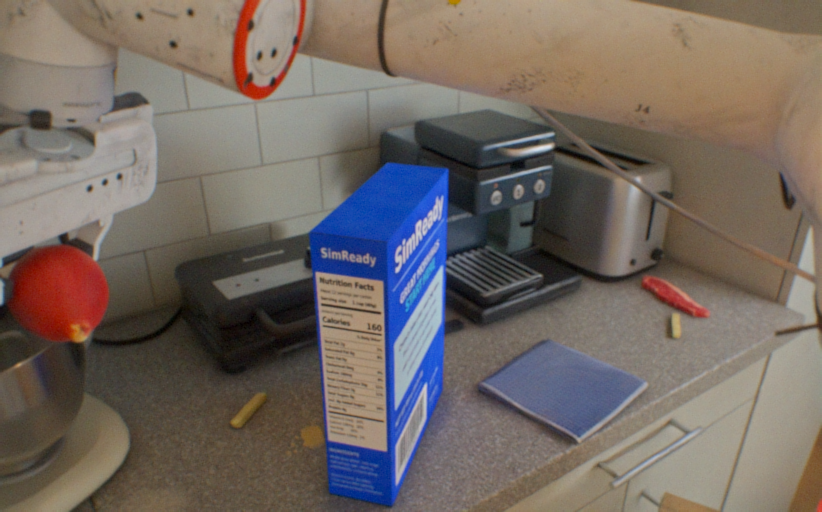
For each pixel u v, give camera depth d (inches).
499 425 32.31
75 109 16.35
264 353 35.67
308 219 45.69
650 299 44.04
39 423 24.71
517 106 53.25
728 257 46.14
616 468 38.00
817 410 57.76
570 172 45.38
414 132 39.97
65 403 25.73
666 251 50.13
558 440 31.47
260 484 28.64
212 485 28.54
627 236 44.35
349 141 45.22
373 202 25.05
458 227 44.33
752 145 16.46
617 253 44.80
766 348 40.47
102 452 28.32
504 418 32.79
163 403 33.40
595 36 15.92
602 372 35.38
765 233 43.49
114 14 14.24
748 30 15.79
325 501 27.84
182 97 37.68
